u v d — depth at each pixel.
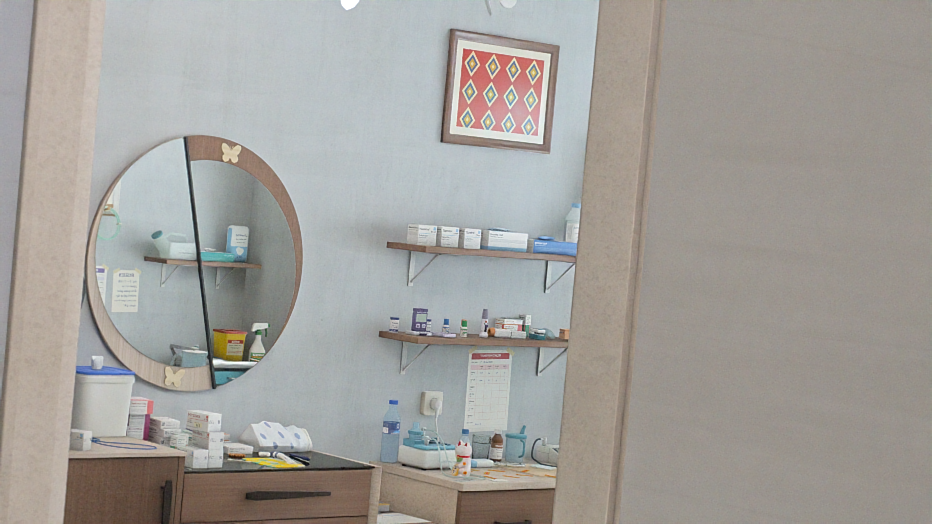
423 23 7.258
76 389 6.280
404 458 7.157
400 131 7.231
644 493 0.375
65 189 2.308
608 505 2.996
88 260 6.436
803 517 0.348
